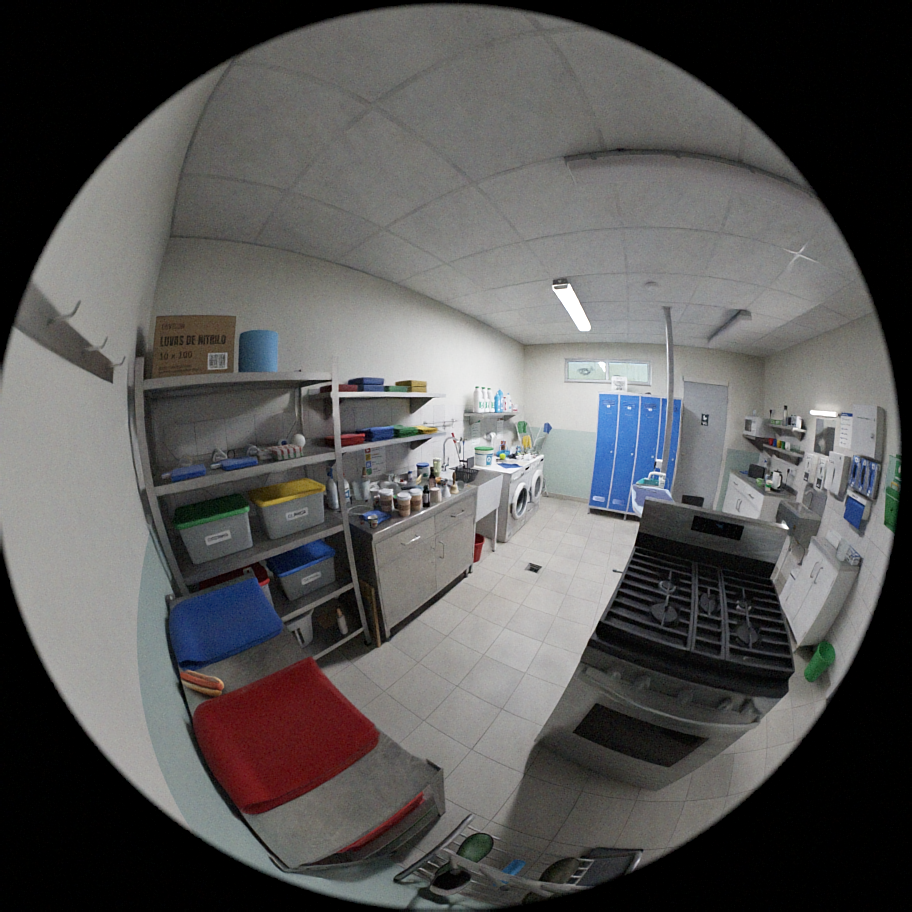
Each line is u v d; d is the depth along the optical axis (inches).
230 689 12.14
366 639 58.03
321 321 59.25
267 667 15.96
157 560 21.38
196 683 10.33
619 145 14.67
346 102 10.86
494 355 134.40
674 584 29.10
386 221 42.25
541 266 61.17
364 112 13.42
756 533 23.02
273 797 4.42
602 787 16.46
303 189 27.14
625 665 20.28
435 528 70.16
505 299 89.59
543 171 25.59
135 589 11.02
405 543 61.17
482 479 108.19
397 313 79.15
